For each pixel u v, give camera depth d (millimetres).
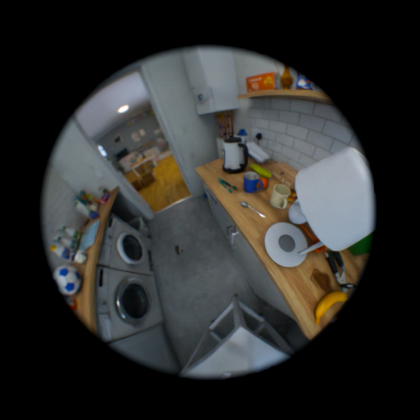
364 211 50
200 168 805
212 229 1456
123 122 2973
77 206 736
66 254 422
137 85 1007
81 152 619
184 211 1783
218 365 165
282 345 228
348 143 180
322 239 110
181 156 1261
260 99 449
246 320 709
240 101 601
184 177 1671
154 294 956
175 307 908
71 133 425
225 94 536
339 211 80
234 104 616
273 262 310
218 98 551
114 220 929
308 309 176
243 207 484
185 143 1166
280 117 427
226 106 616
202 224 1542
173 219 1726
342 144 208
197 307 884
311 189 119
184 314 848
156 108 756
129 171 4456
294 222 369
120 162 3898
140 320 536
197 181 1695
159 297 999
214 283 1022
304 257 272
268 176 544
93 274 424
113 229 868
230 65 351
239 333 244
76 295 304
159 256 1356
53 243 390
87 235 597
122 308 479
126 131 3324
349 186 64
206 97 559
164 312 877
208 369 155
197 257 1253
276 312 677
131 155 2927
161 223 1731
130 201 1394
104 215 770
